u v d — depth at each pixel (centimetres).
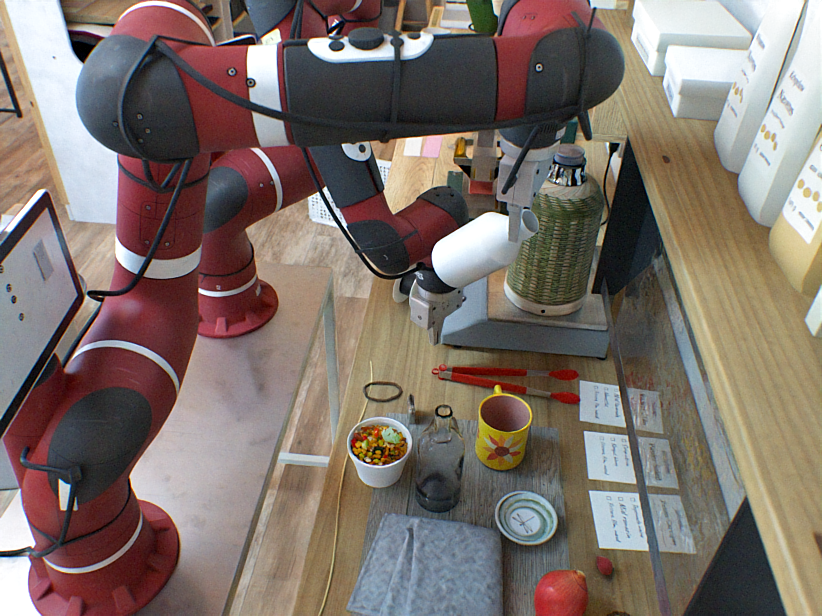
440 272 99.9
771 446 47.2
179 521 109.1
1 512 212.6
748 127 75.5
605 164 207.2
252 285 144.6
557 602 92.7
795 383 52.0
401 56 59.2
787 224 62.1
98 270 311.5
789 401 50.6
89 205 336.8
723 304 59.4
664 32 97.8
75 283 86.0
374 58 59.1
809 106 62.5
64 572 93.5
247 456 119.5
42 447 80.3
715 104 88.4
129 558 96.9
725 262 64.4
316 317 149.2
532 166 81.3
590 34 61.2
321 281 159.3
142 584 99.7
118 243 87.5
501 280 142.5
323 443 236.7
